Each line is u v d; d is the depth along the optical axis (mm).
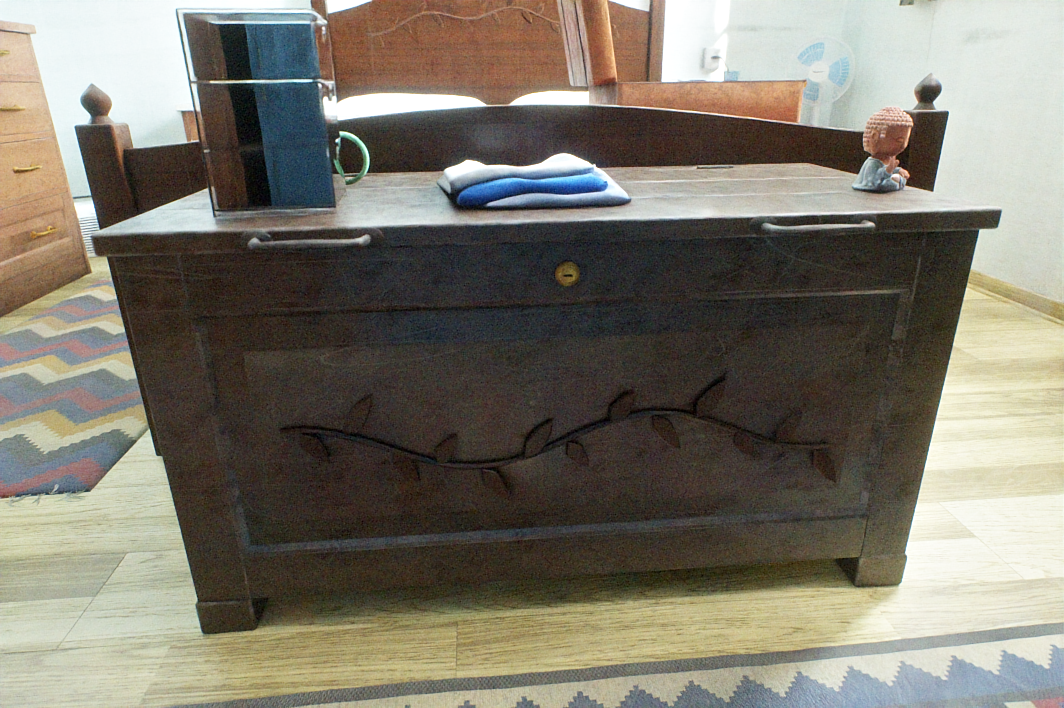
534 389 796
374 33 2823
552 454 830
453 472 827
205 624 871
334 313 746
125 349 1836
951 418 1414
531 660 833
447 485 833
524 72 2932
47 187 2373
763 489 876
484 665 827
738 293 772
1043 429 1365
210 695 791
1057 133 1942
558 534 873
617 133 1173
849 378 827
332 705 769
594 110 1156
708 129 1184
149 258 701
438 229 697
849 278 776
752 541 902
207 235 680
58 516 1127
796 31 3023
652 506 874
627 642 858
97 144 1094
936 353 821
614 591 945
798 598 927
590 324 775
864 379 831
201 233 679
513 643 859
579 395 804
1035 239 2036
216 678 814
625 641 860
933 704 761
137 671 825
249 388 765
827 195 836
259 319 742
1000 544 1030
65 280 2463
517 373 786
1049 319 1970
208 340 746
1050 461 1251
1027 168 2053
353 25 2810
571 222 707
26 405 1516
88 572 995
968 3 2269
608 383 801
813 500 893
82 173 2984
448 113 1138
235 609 867
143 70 2857
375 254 719
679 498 870
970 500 1138
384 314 753
